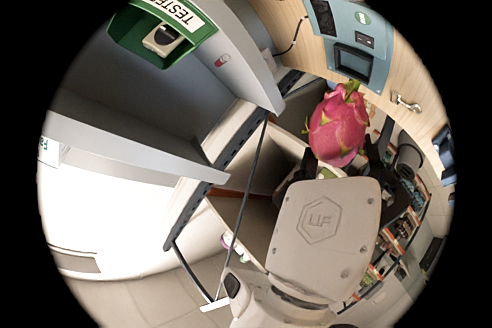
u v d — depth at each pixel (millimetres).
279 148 752
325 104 96
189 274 480
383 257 873
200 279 1143
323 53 197
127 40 63
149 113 228
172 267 965
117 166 232
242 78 211
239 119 456
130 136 146
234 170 650
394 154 817
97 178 198
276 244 109
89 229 203
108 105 136
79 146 54
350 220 70
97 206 223
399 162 593
